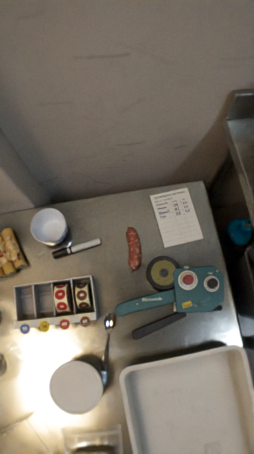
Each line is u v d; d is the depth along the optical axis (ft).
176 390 2.202
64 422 2.159
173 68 1.770
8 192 2.318
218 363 2.248
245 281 3.371
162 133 2.473
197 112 2.254
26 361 2.298
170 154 2.837
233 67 1.810
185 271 2.335
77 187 3.191
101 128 2.274
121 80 1.812
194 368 2.245
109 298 2.426
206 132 2.550
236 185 3.868
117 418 2.162
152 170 3.102
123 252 2.527
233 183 3.785
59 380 2.025
